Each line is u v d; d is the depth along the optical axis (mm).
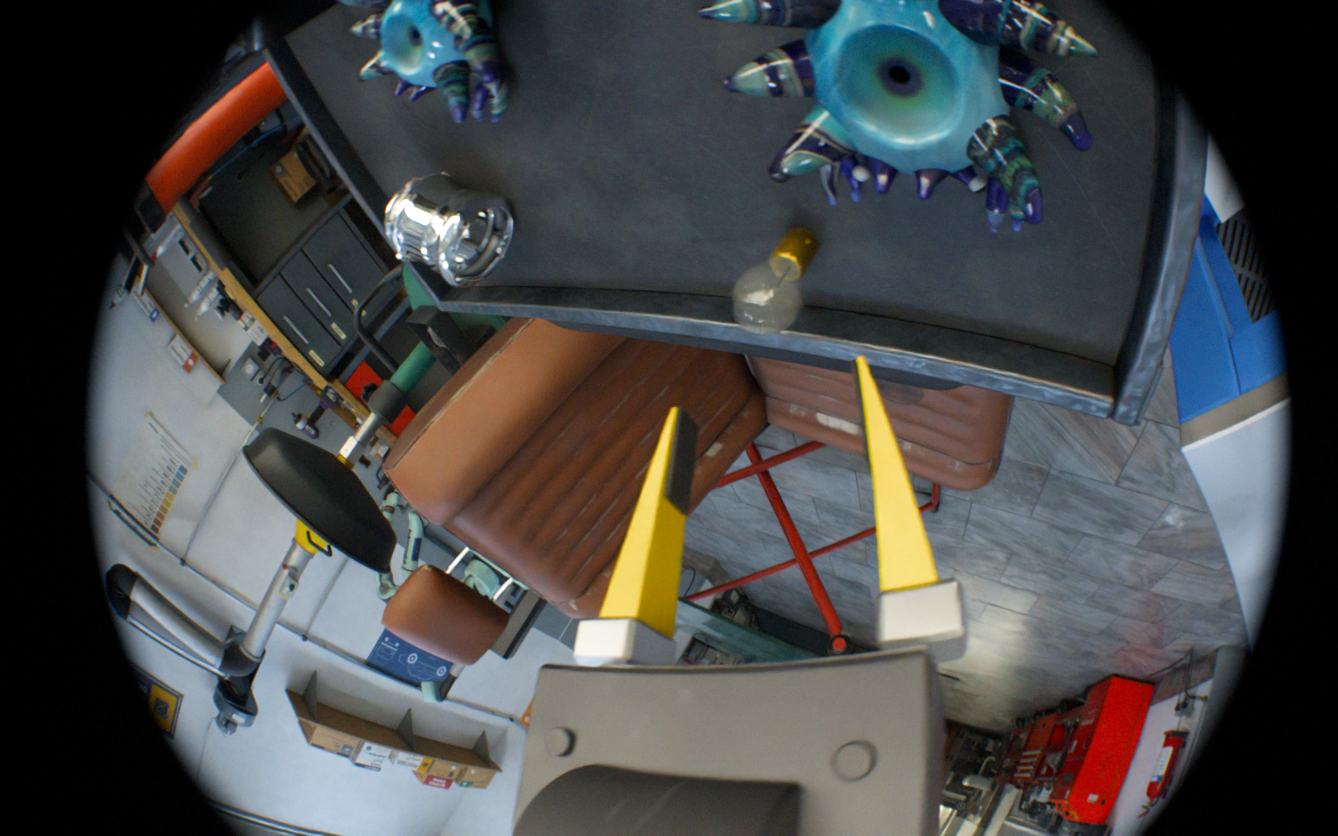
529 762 84
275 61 191
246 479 1938
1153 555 1279
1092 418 1090
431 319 807
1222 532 142
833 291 209
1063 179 110
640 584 123
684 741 74
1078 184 107
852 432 928
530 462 711
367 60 195
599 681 89
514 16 149
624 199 224
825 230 184
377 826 2732
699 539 4035
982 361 175
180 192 357
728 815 53
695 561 4346
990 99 82
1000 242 144
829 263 198
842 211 173
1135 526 1253
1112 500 1251
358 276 1828
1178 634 1481
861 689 66
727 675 78
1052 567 1749
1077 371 155
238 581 1916
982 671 3406
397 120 237
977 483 786
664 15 131
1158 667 1815
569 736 82
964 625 78
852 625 3994
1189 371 145
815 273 206
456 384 656
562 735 83
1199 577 1155
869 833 52
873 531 1856
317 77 220
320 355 1769
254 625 1672
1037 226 129
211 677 1689
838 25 84
